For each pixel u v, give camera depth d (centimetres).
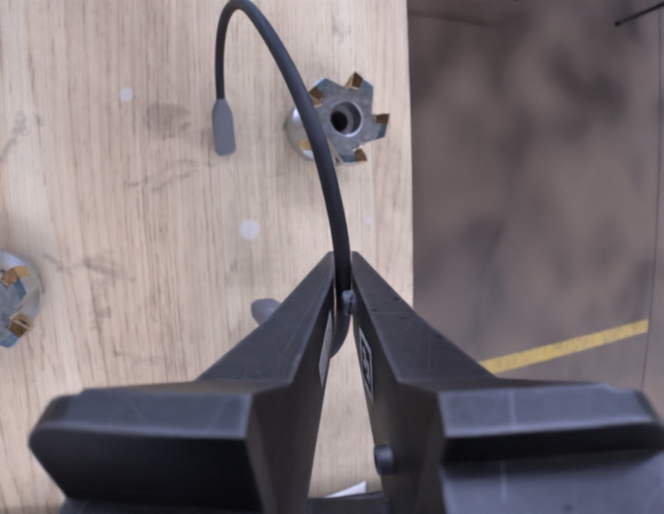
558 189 140.0
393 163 28.6
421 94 118.2
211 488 5.4
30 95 20.8
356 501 5.8
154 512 5.6
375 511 5.3
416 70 116.9
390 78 27.9
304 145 23.3
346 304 10.8
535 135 134.1
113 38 21.9
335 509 5.4
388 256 29.2
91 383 23.5
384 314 9.2
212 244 25.1
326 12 25.9
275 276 26.7
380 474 8.2
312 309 9.5
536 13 129.6
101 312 23.4
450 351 8.0
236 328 26.2
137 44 22.4
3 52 20.1
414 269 123.4
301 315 9.3
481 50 123.6
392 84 28.0
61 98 21.4
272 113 25.5
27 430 22.5
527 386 5.3
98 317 23.3
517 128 131.2
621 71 146.2
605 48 142.2
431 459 5.5
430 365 7.6
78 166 22.1
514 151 131.6
